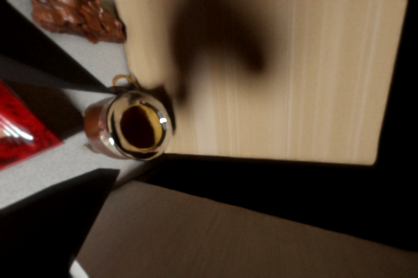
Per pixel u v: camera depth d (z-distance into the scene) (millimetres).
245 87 147
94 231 136
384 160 1539
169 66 190
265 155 154
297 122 131
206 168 2453
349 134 115
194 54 167
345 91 110
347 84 108
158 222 136
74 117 171
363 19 96
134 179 248
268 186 2386
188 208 151
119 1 206
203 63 164
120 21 214
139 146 191
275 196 2105
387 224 1439
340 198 1887
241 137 164
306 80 120
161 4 172
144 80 222
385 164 1525
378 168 1624
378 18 93
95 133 127
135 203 173
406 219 1281
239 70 145
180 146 218
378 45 96
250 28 131
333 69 110
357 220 1529
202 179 2247
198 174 2186
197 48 163
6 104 111
